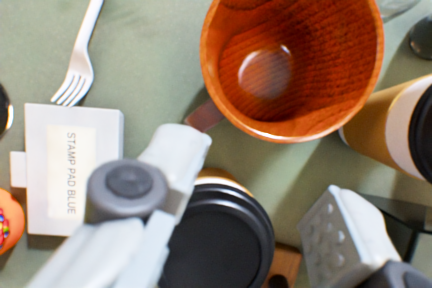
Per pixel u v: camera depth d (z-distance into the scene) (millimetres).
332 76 147
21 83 207
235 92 195
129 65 206
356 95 122
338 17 131
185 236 113
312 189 219
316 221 62
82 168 200
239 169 217
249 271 116
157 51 204
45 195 204
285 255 209
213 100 119
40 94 209
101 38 203
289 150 215
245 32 178
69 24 201
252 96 197
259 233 112
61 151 199
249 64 195
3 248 204
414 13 200
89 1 199
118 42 203
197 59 205
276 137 121
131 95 209
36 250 227
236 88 195
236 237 114
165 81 207
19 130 213
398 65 206
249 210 113
